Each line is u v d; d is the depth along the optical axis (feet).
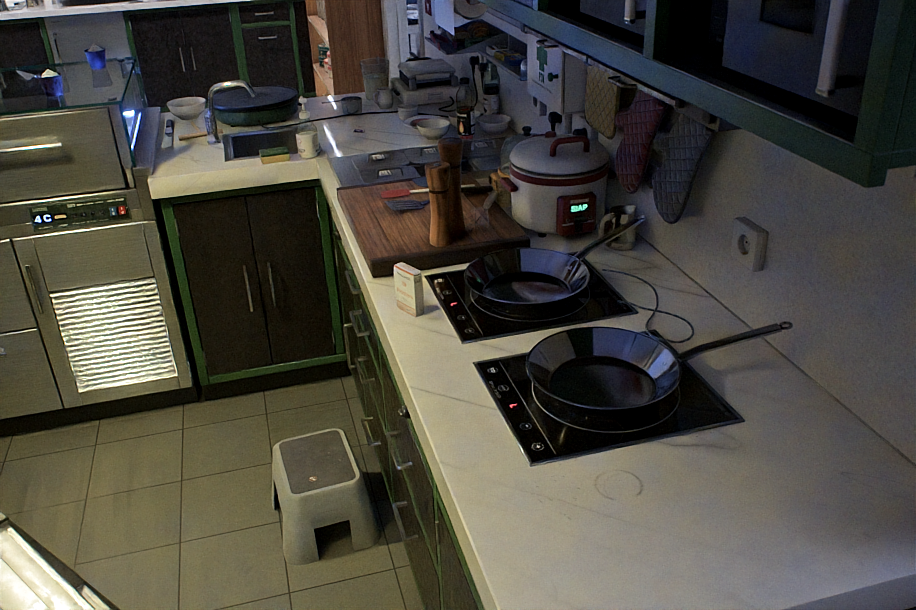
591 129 7.550
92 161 8.792
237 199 9.320
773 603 3.625
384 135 9.940
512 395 5.063
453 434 4.766
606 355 5.371
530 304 5.773
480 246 6.716
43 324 9.366
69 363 9.654
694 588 3.714
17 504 8.937
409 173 8.632
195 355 10.032
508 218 7.204
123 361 9.835
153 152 9.402
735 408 4.885
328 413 10.194
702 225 6.082
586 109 7.235
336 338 10.443
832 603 3.670
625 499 4.238
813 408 4.856
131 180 8.992
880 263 4.394
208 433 9.926
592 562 3.872
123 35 20.678
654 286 6.276
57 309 9.371
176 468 9.371
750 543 3.940
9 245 8.885
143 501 8.904
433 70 10.934
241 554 8.168
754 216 5.432
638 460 4.503
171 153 9.627
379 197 7.764
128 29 20.643
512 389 5.119
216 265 9.598
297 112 10.994
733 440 4.624
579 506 4.205
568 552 3.933
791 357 5.285
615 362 5.308
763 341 5.528
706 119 3.805
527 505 4.226
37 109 8.435
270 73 22.006
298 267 9.879
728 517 4.097
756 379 5.140
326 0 16.235
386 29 16.564
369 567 7.956
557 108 7.564
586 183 6.852
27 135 8.512
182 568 8.034
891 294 4.352
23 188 8.729
